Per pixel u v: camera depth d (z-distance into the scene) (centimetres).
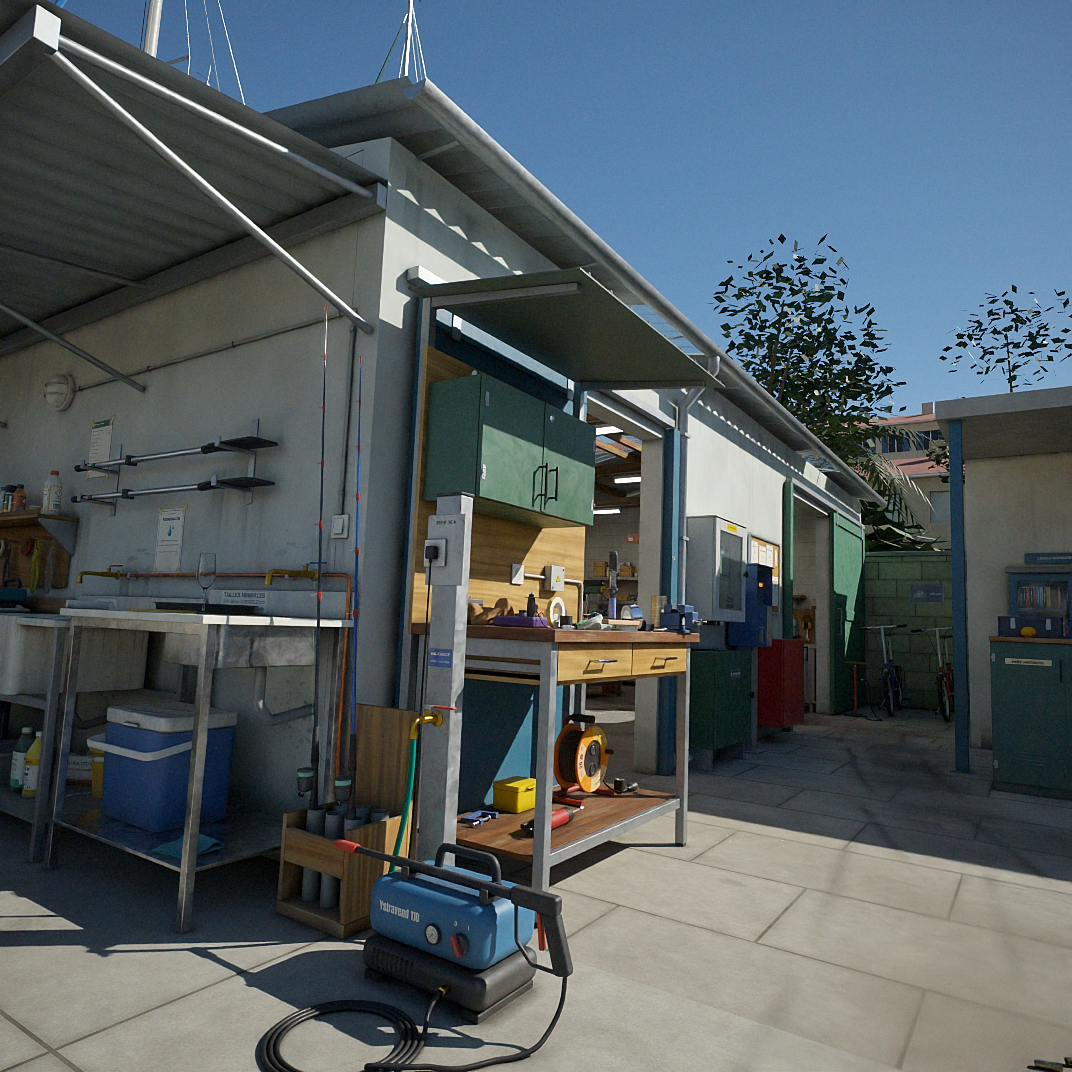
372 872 222.1
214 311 342.3
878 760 556.9
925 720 840.7
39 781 267.8
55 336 334.8
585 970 199.8
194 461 337.5
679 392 515.7
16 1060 150.5
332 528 279.2
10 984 180.2
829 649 865.2
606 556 1241.7
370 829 221.9
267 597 294.0
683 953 212.7
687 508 522.0
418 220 298.8
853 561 965.5
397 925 186.2
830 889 271.2
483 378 262.0
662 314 431.3
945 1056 165.8
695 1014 179.4
